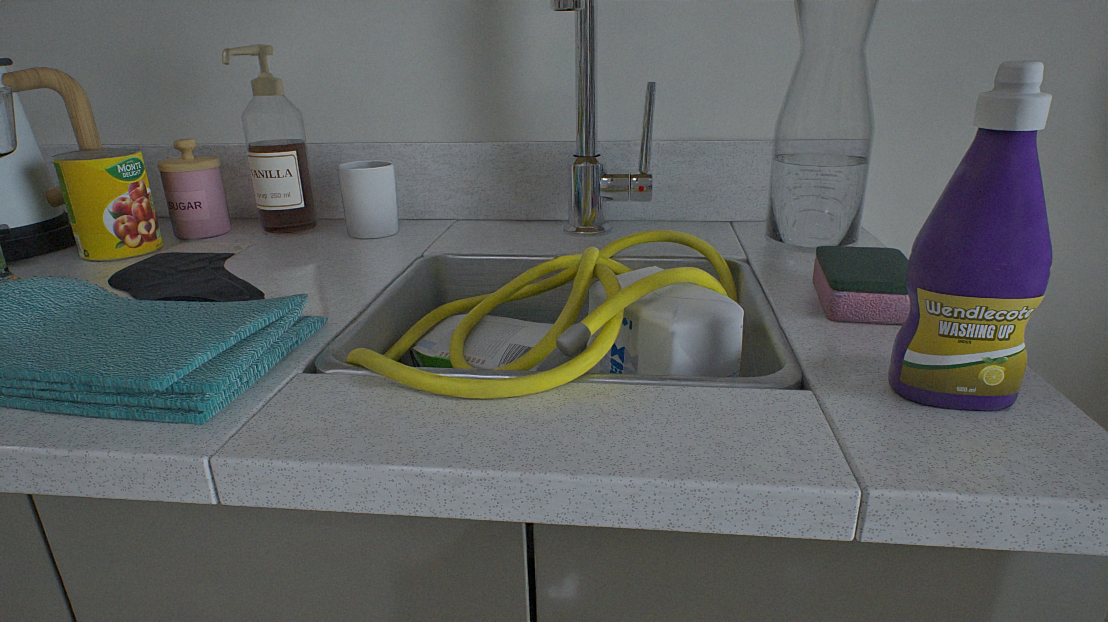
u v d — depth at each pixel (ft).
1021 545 1.028
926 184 2.476
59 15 2.614
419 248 2.317
